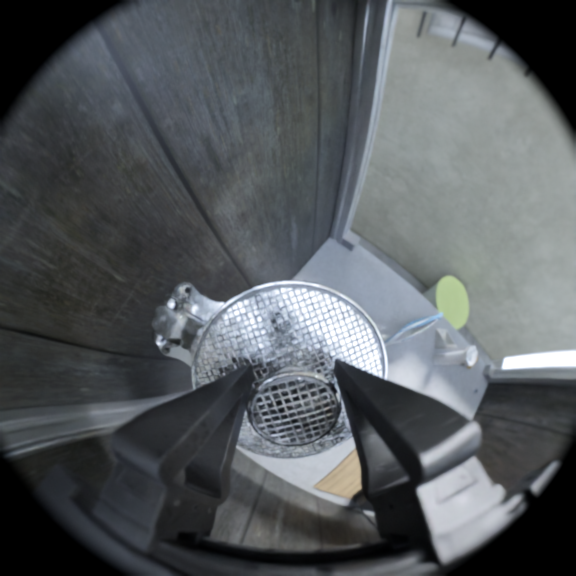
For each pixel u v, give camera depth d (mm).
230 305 113
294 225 334
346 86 145
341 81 132
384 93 405
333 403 71
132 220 106
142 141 70
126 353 169
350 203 389
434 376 390
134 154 72
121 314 141
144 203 106
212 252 212
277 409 71
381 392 52
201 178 135
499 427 160
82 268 82
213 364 108
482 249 604
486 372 325
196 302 133
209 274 233
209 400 55
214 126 104
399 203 917
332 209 430
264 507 186
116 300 128
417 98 324
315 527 153
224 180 156
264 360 109
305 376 73
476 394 324
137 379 211
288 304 113
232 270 271
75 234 65
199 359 108
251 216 226
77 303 86
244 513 148
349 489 285
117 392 175
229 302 112
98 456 80
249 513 153
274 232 296
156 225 129
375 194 1003
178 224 148
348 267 526
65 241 59
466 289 881
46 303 55
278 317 112
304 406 71
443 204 672
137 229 115
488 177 337
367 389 56
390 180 838
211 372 107
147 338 194
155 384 265
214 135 111
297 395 72
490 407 243
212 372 107
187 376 363
